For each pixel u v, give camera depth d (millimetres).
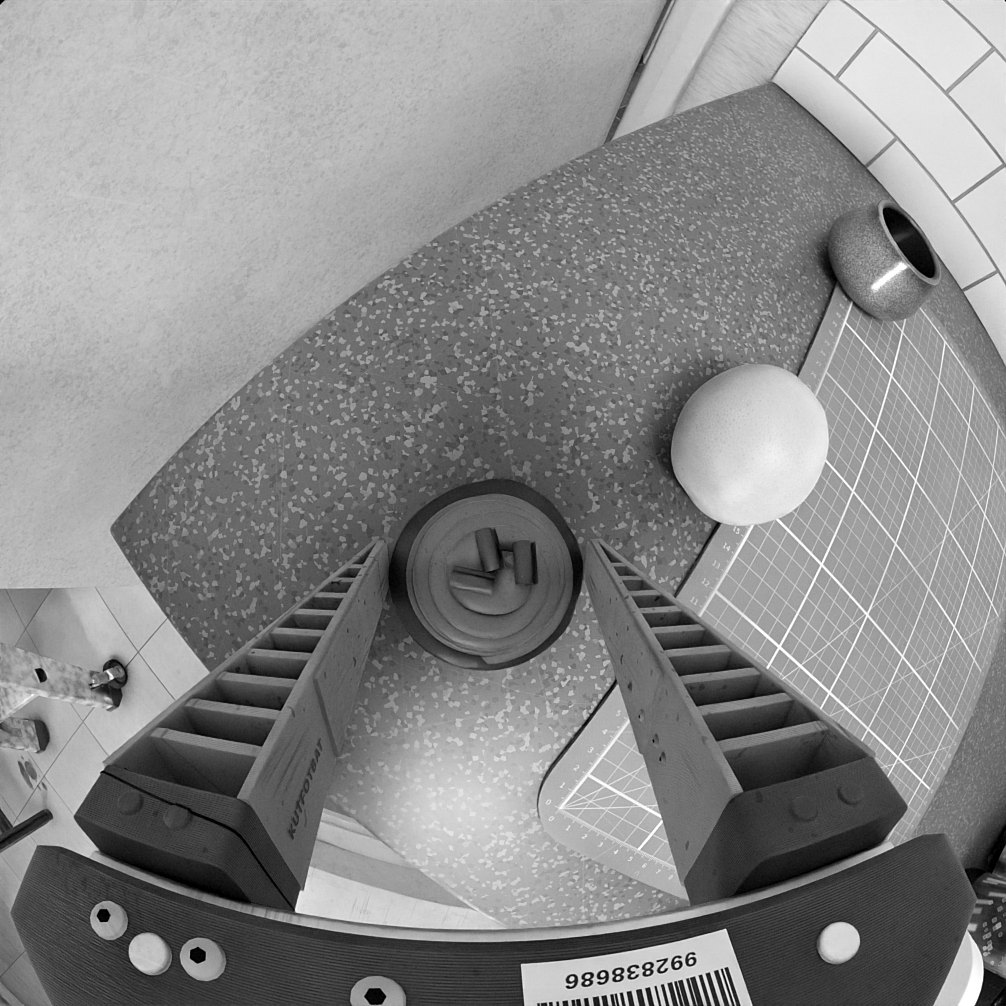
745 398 157
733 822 55
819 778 56
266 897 51
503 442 203
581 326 215
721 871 54
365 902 679
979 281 259
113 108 113
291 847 64
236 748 64
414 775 182
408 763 182
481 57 252
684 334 222
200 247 239
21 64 53
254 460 188
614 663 122
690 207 235
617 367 214
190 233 223
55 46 60
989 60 98
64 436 248
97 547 377
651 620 112
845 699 211
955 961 104
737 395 159
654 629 104
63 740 876
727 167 247
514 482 165
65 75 77
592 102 396
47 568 317
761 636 207
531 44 264
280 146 219
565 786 187
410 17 182
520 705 191
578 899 183
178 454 183
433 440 199
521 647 156
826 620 213
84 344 213
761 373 161
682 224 232
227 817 51
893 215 205
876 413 235
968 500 244
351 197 311
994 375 277
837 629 214
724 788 59
